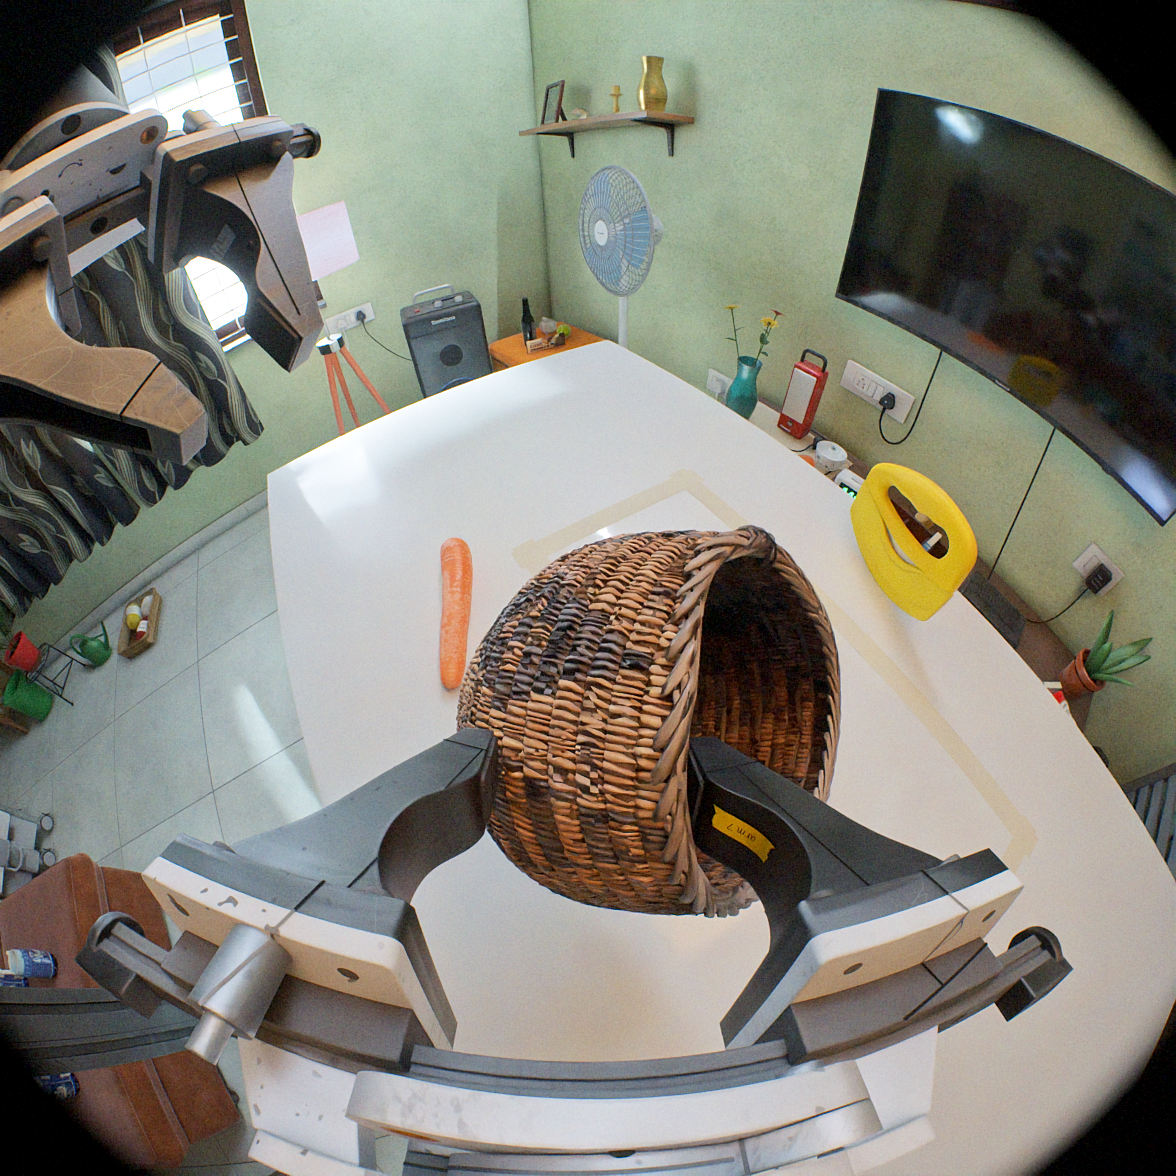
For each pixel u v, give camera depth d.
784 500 0.588
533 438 0.689
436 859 0.084
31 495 0.842
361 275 1.409
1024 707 0.376
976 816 0.315
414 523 0.584
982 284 0.517
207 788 1.047
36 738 1.044
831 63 0.424
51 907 0.403
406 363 1.847
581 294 1.789
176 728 1.164
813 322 0.991
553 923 0.306
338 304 1.442
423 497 0.616
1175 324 0.204
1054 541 0.670
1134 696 0.534
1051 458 0.604
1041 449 0.618
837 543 0.539
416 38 0.707
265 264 0.074
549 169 1.386
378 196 1.188
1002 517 0.784
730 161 0.832
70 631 1.340
